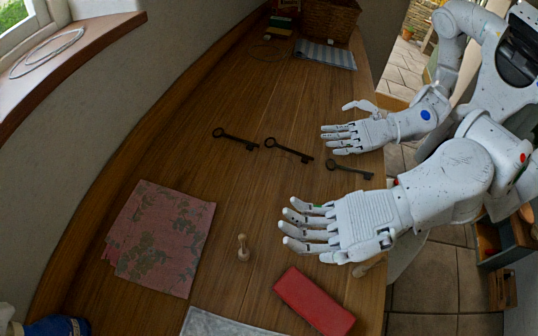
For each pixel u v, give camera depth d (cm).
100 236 39.2
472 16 31.6
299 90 71.3
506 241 114.8
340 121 63.5
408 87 257.5
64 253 30.8
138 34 39.7
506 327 79.7
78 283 32.6
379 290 36.2
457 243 130.3
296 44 90.8
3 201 19.0
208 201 46.2
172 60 55.8
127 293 33.5
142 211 43.2
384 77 263.8
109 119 40.0
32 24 29.2
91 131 35.9
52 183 28.7
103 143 40.0
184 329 30.9
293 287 33.4
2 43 23.4
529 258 85.0
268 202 46.9
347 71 82.7
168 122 59.6
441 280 114.5
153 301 33.4
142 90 47.9
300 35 102.3
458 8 34.3
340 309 31.1
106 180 40.9
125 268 36.0
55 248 29.8
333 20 91.1
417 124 43.9
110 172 41.8
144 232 40.6
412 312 104.5
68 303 29.7
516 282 90.0
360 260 21.1
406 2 130.1
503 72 30.6
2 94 19.8
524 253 86.4
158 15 43.1
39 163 25.4
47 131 25.8
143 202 44.4
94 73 32.4
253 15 102.8
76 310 29.4
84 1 35.1
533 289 70.2
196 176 49.8
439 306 103.9
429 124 42.9
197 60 67.6
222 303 34.6
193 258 38.2
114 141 43.3
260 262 39.4
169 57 54.0
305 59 85.6
